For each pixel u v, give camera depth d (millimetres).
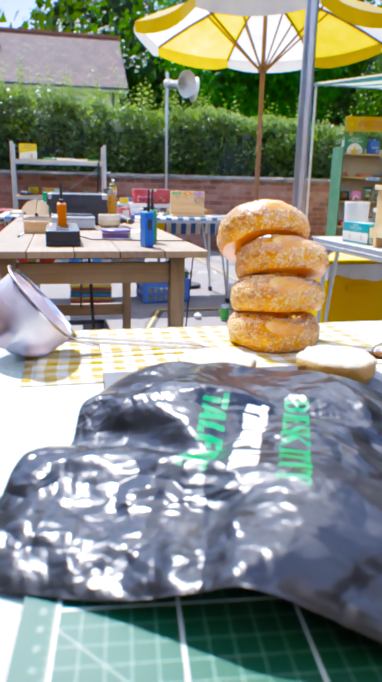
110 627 228
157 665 211
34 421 432
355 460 314
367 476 296
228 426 363
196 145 8749
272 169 9164
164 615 235
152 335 686
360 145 7673
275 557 222
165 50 5151
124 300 3454
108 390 436
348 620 210
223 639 223
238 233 627
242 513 252
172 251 1782
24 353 564
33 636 223
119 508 287
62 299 4768
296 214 622
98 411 399
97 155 8471
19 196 7526
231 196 8665
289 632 228
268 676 207
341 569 225
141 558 246
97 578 243
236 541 237
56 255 1709
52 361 576
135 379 439
